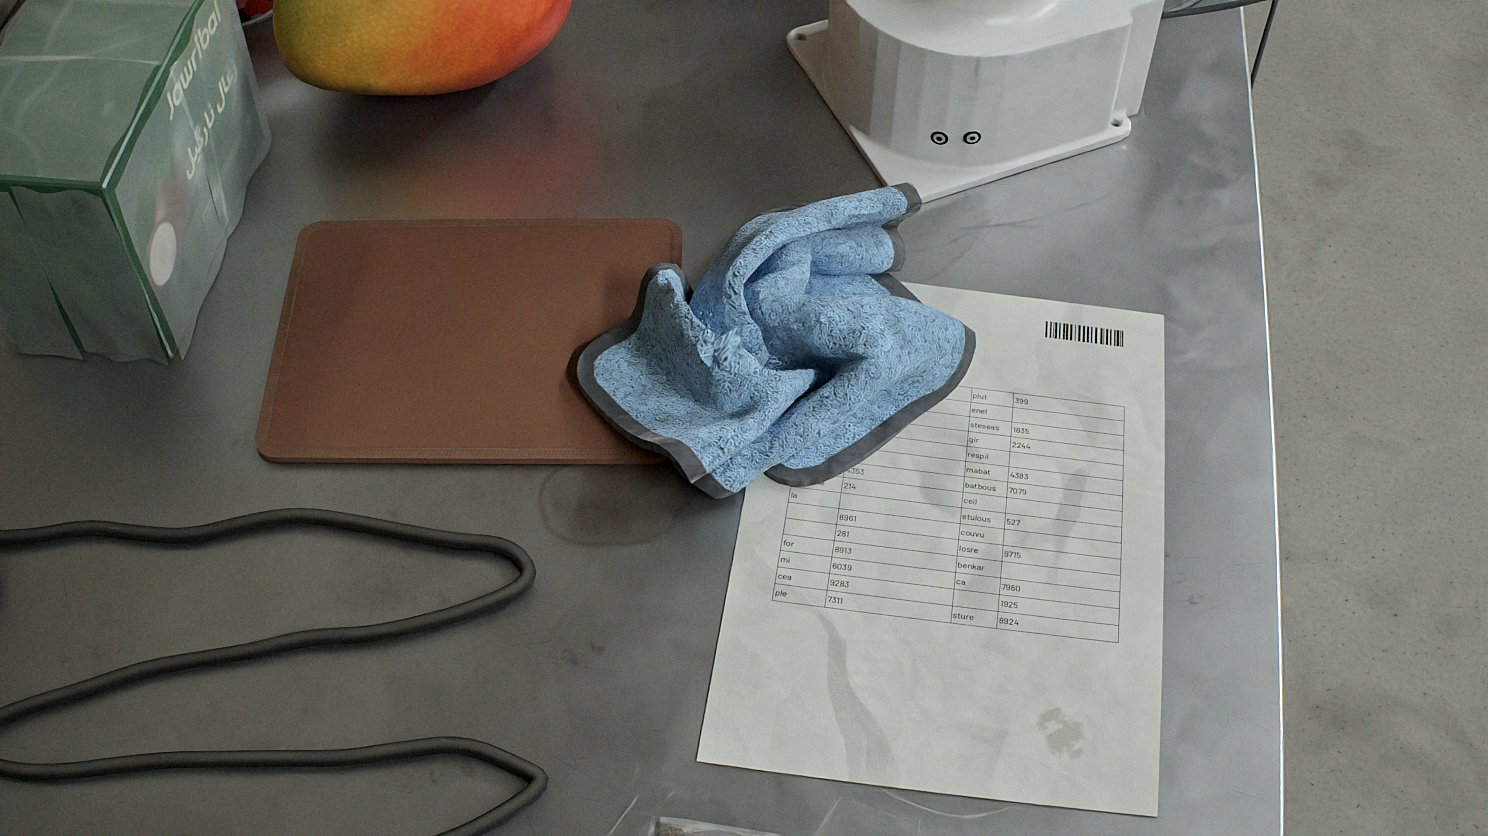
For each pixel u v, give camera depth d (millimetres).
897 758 590
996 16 716
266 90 801
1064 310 718
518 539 646
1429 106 2034
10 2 767
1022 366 699
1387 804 1456
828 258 704
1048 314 717
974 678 610
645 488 661
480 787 582
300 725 595
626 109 792
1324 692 1529
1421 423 1724
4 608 621
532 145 777
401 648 616
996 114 736
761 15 835
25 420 677
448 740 586
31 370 693
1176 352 706
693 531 649
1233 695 606
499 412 677
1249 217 755
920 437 677
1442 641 1561
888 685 608
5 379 690
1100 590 633
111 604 623
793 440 645
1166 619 626
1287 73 2062
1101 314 717
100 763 575
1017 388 692
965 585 635
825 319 651
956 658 615
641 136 781
